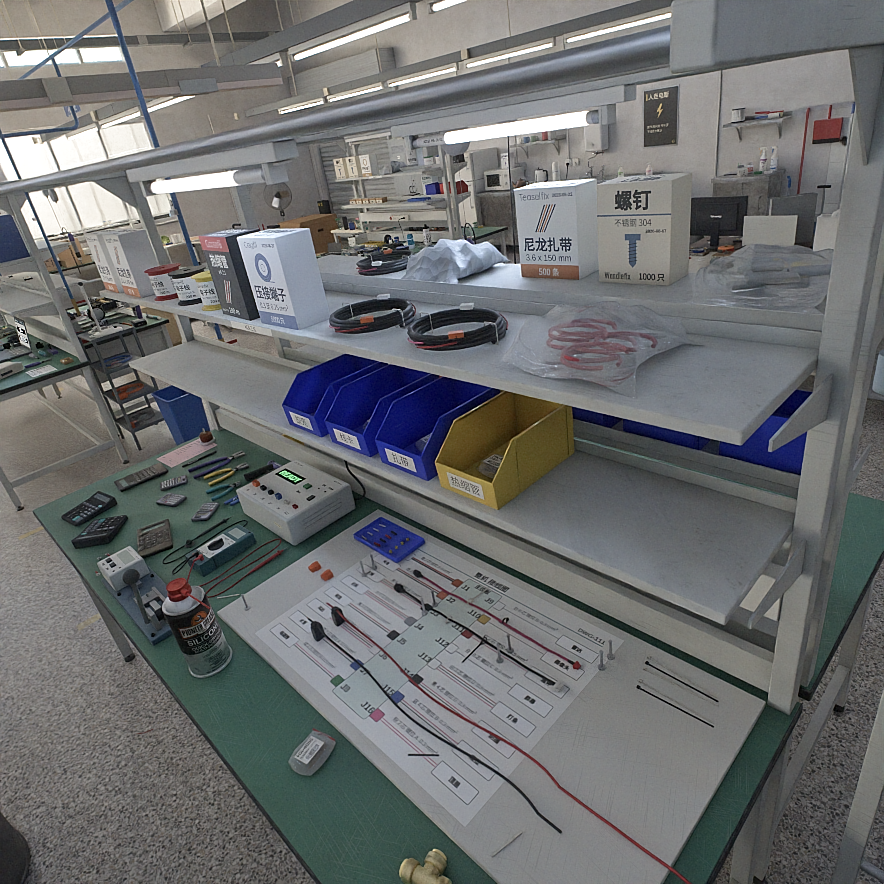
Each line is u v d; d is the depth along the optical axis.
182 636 1.355
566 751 1.104
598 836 0.969
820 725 1.709
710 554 0.919
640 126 7.377
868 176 0.701
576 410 1.323
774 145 6.482
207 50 10.352
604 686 1.214
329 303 1.522
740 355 0.867
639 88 7.200
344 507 1.914
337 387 1.487
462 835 1.001
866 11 0.538
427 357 1.056
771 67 6.212
